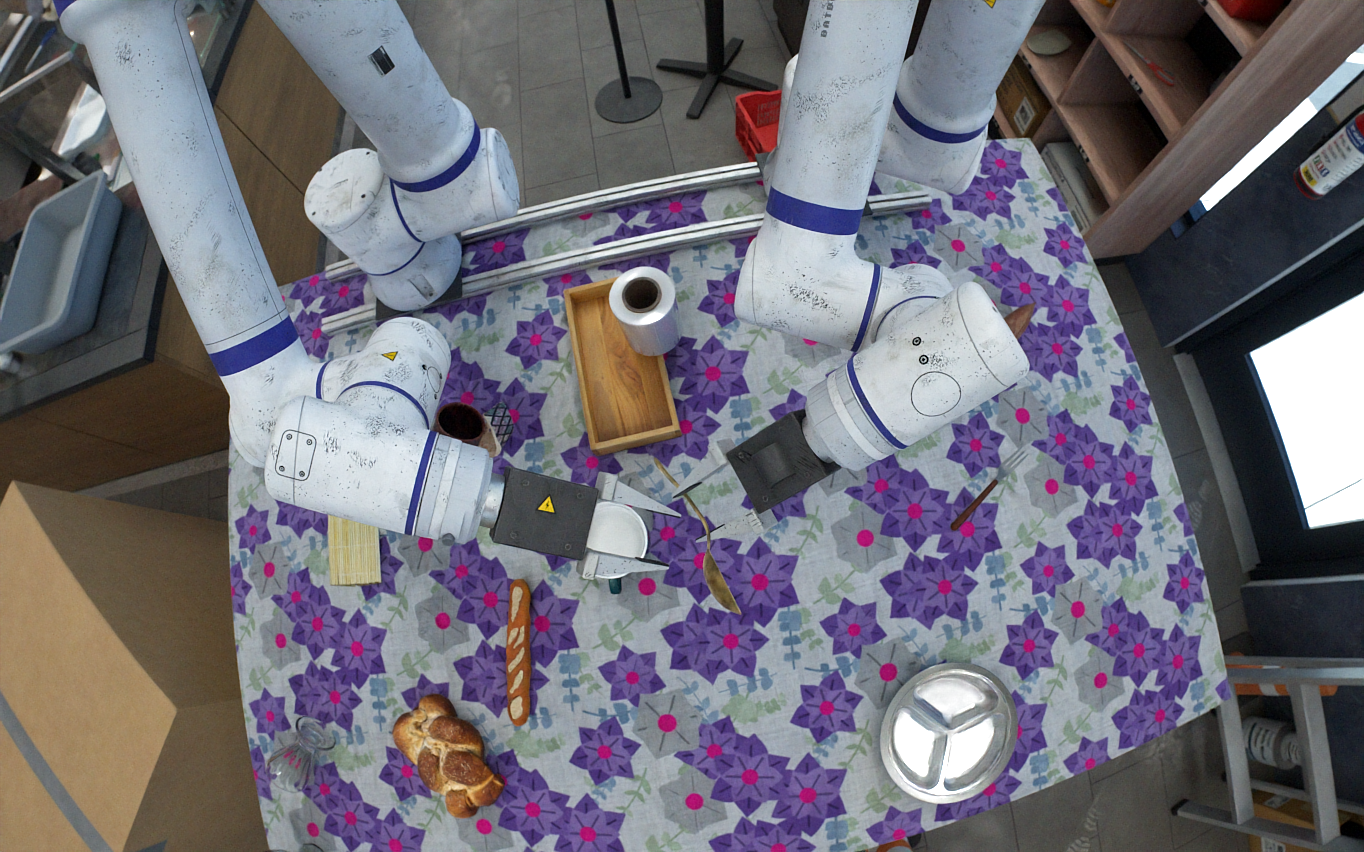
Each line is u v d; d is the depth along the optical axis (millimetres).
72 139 1327
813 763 841
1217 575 1720
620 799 826
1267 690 1394
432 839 797
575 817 816
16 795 712
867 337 587
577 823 813
